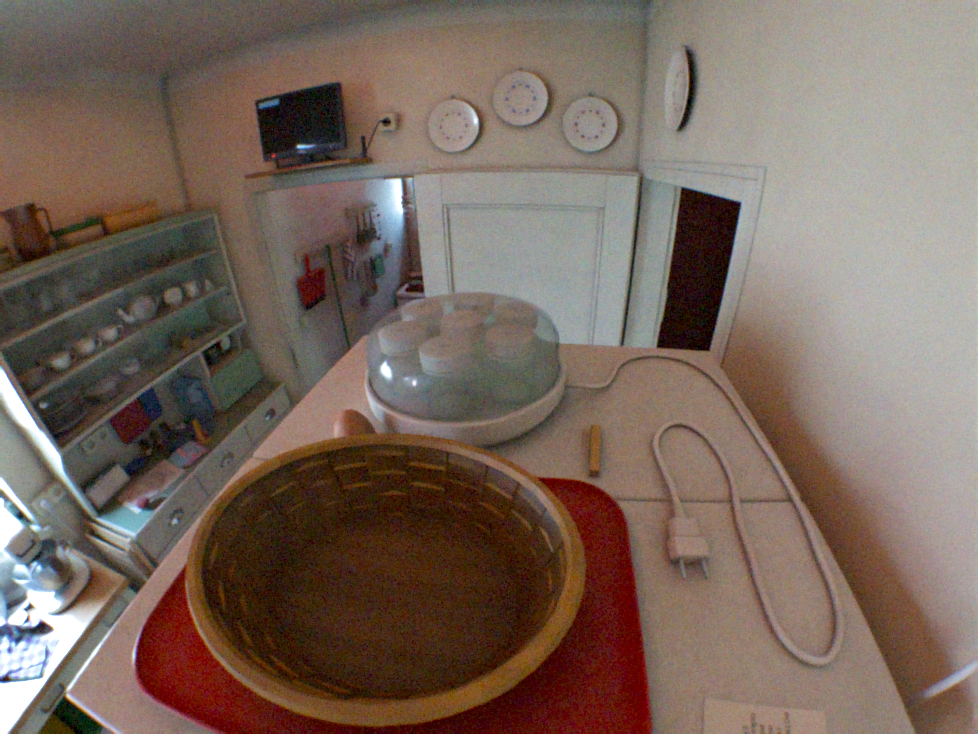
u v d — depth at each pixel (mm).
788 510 307
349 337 2859
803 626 212
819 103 357
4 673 563
